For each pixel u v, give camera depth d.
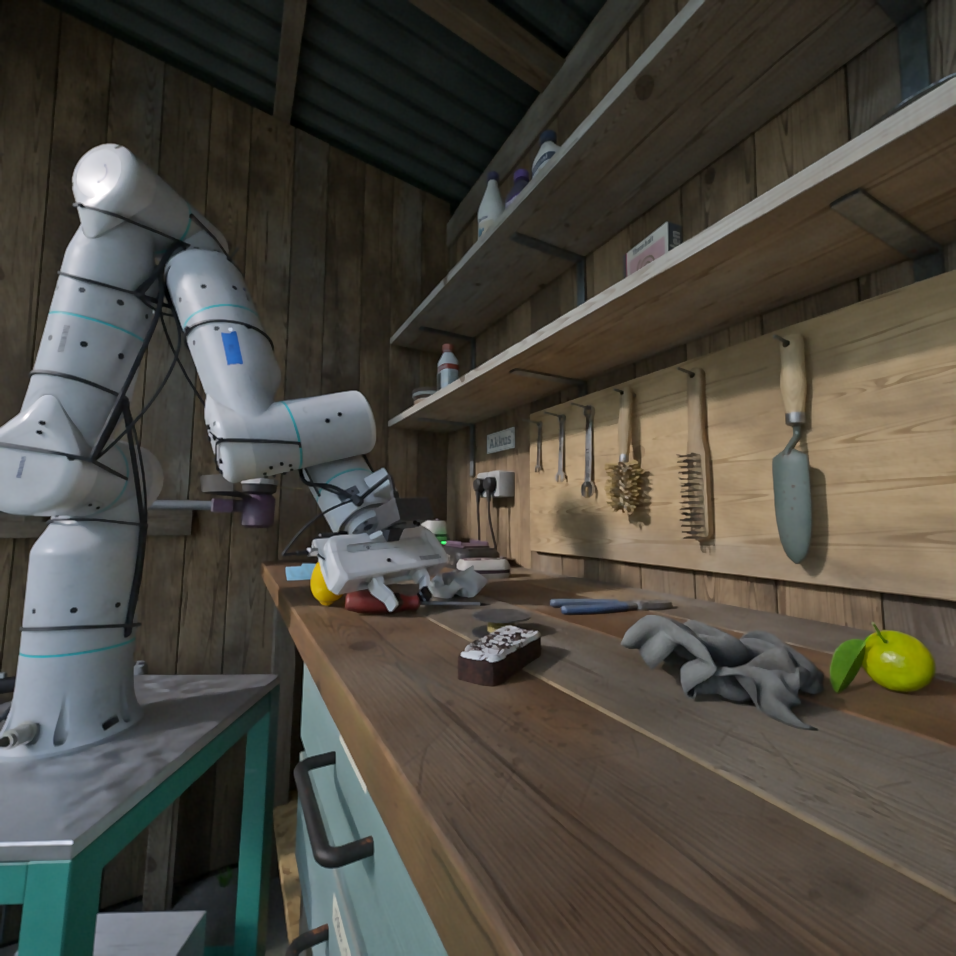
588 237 0.994
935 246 0.516
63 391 0.589
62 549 0.622
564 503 1.062
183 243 0.677
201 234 0.703
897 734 0.292
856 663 0.367
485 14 1.121
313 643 0.494
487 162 1.642
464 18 1.099
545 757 0.258
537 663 0.423
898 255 0.543
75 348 0.595
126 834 0.502
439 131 1.545
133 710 0.675
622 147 0.755
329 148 1.594
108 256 0.614
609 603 0.654
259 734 0.834
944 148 0.388
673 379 0.813
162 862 0.987
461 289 1.222
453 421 1.482
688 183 0.833
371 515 0.675
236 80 1.436
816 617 0.619
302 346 1.487
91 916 0.457
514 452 1.302
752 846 0.191
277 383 0.667
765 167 0.711
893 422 0.541
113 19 1.298
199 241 0.695
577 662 0.426
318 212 1.547
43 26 1.236
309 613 0.635
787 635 0.533
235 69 1.418
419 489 1.644
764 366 0.674
